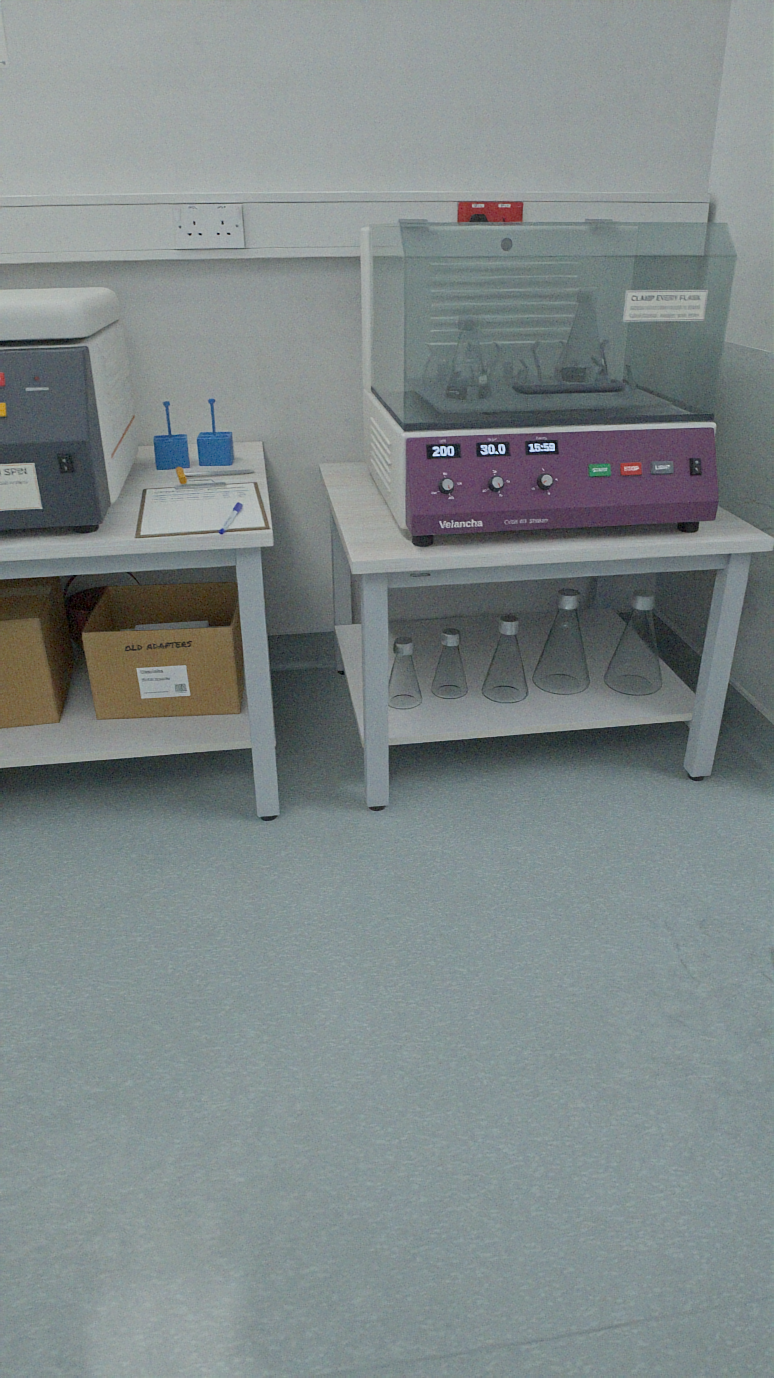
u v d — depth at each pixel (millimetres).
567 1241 1058
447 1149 1168
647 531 1707
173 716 1869
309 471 2230
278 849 1742
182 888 1641
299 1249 1052
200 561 1565
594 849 1734
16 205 1830
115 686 1827
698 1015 1364
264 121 1877
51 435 1418
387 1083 1261
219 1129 1197
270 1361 944
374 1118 1211
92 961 1476
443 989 1418
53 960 1479
